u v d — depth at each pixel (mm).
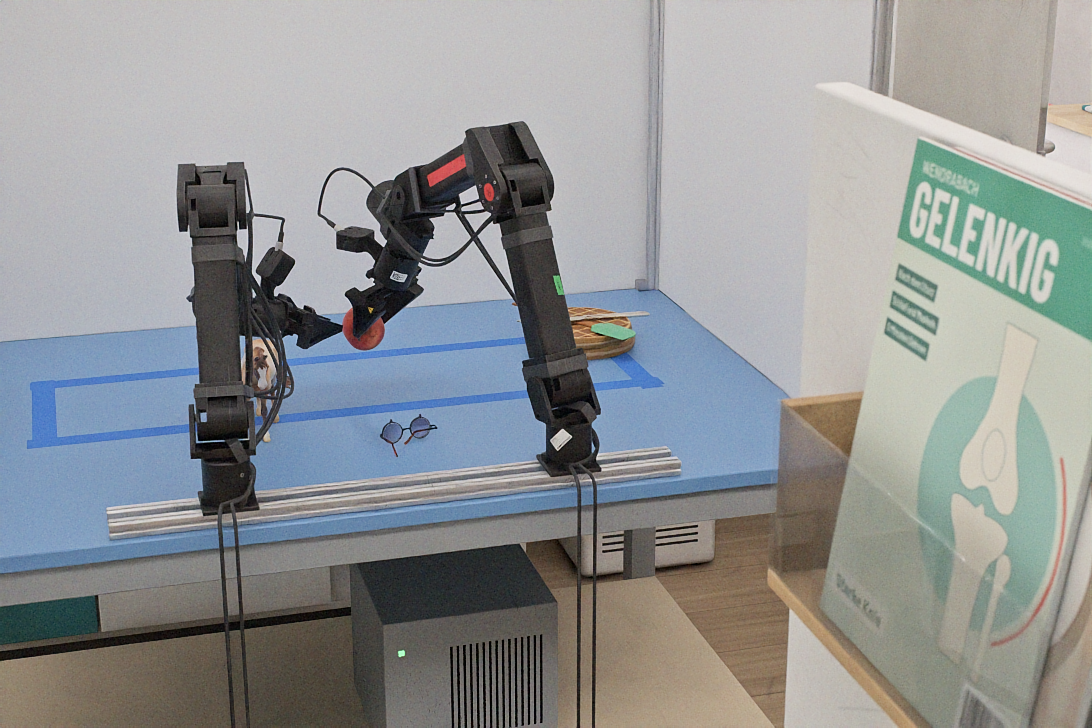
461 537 2278
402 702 2627
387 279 2570
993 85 3063
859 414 992
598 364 2777
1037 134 2964
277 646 3050
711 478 2342
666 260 3117
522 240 2269
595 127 3063
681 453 2416
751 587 3793
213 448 2185
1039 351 826
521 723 2695
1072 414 799
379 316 2566
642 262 3168
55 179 2838
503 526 2290
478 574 2738
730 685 2915
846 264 1073
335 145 2947
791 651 1215
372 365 2776
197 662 2996
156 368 2765
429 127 2982
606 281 3160
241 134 2898
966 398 885
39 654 3398
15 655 3385
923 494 920
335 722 2807
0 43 2750
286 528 2196
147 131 2854
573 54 3011
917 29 3313
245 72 2868
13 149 2806
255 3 2838
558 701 2867
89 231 2879
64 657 3015
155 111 2848
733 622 3638
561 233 3107
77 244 2880
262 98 2889
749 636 3580
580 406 2290
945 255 913
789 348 2620
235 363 2177
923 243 936
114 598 3331
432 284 3071
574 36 3002
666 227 3101
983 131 3110
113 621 3345
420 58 2941
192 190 2193
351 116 2939
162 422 2537
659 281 3164
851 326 1074
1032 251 837
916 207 945
